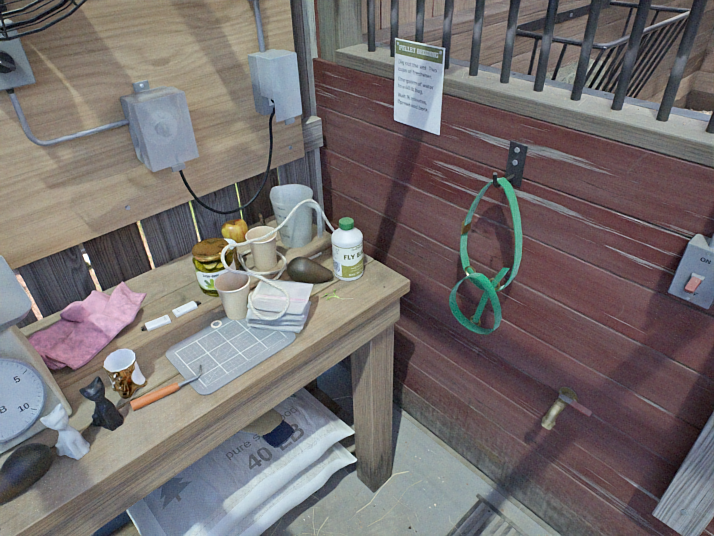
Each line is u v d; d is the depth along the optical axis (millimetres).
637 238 1016
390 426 1638
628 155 961
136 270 1410
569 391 1318
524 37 1994
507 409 1541
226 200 1519
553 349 1305
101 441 927
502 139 1150
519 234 1158
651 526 1313
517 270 1217
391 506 1736
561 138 1045
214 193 1480
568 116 1014
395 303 1305
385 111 1385
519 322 1352
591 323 1184
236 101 1311
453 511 1716
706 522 1085
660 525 1289
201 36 1179
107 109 1105
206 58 1209
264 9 1258
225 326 1161
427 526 1678
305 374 1164
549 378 1358
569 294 1196
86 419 967
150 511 1359
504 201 1220
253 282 1296
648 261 1020
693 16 836
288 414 1545
